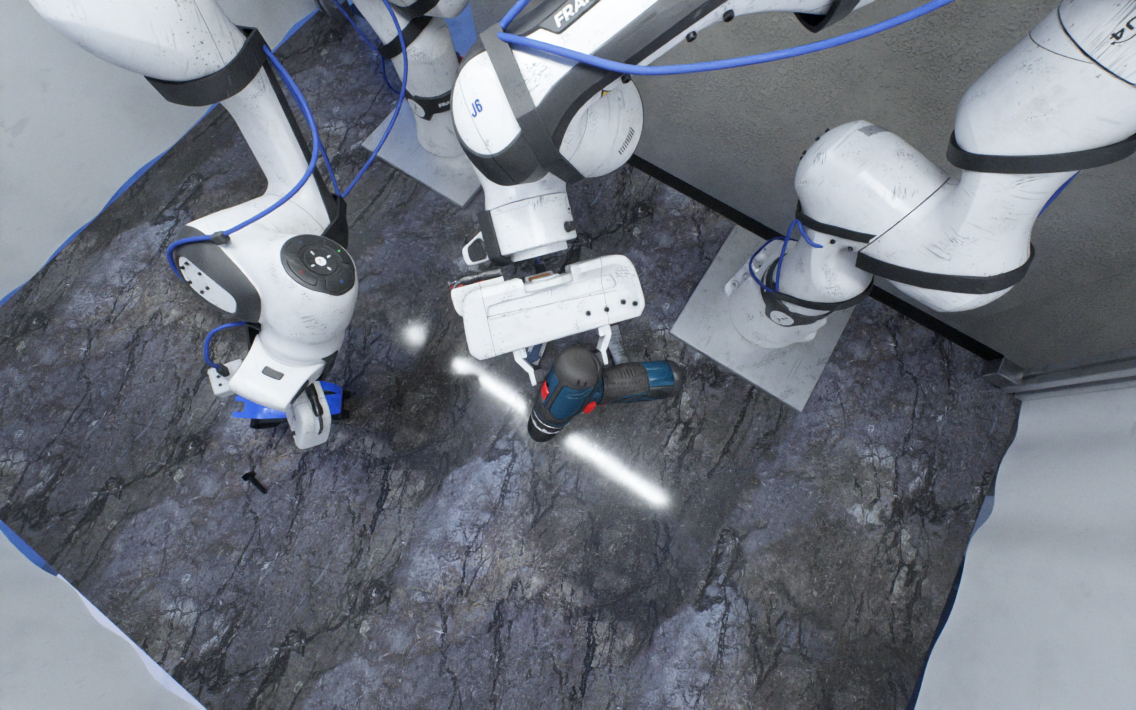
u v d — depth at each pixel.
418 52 0.689
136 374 0.790
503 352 0.457
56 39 0.706
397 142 0.908
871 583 0.699
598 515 0.726
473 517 0.725
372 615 0.686
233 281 0.422
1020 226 0.394
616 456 0.752
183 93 0.371
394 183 0.899
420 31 0.678
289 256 0.414
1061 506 0.634
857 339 0.809
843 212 0.477
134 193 0.892
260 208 0.464
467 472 0.745
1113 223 0.853
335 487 0.738
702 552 0.711
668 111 1.207
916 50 0.788
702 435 0.762
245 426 0.765
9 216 0.776
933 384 0.786
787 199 1.245
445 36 0.705
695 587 0.697
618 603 0.691
